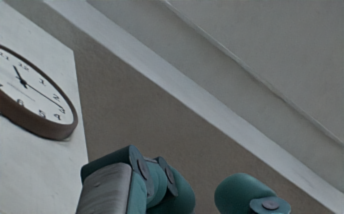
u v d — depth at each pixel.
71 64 1.781
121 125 2.037
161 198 0.238
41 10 1.847
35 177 1.062
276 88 2.598
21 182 1.012
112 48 1.963
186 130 2.087
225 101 2.579
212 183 2.185
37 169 1.092
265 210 0.253
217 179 2.182
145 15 2.379
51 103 1.322
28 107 1.214
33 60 1.570
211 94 2.555
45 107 1.279
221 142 2.129
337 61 2.605
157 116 2.048
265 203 0.257
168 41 2.436
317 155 2.765
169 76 2.242
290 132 2.693
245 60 2.526
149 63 2.182
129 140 2.063
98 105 1.996
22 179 1.023
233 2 2.424
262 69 2.555
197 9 2.408
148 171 0.220
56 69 1.643
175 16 2.402
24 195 0.984
